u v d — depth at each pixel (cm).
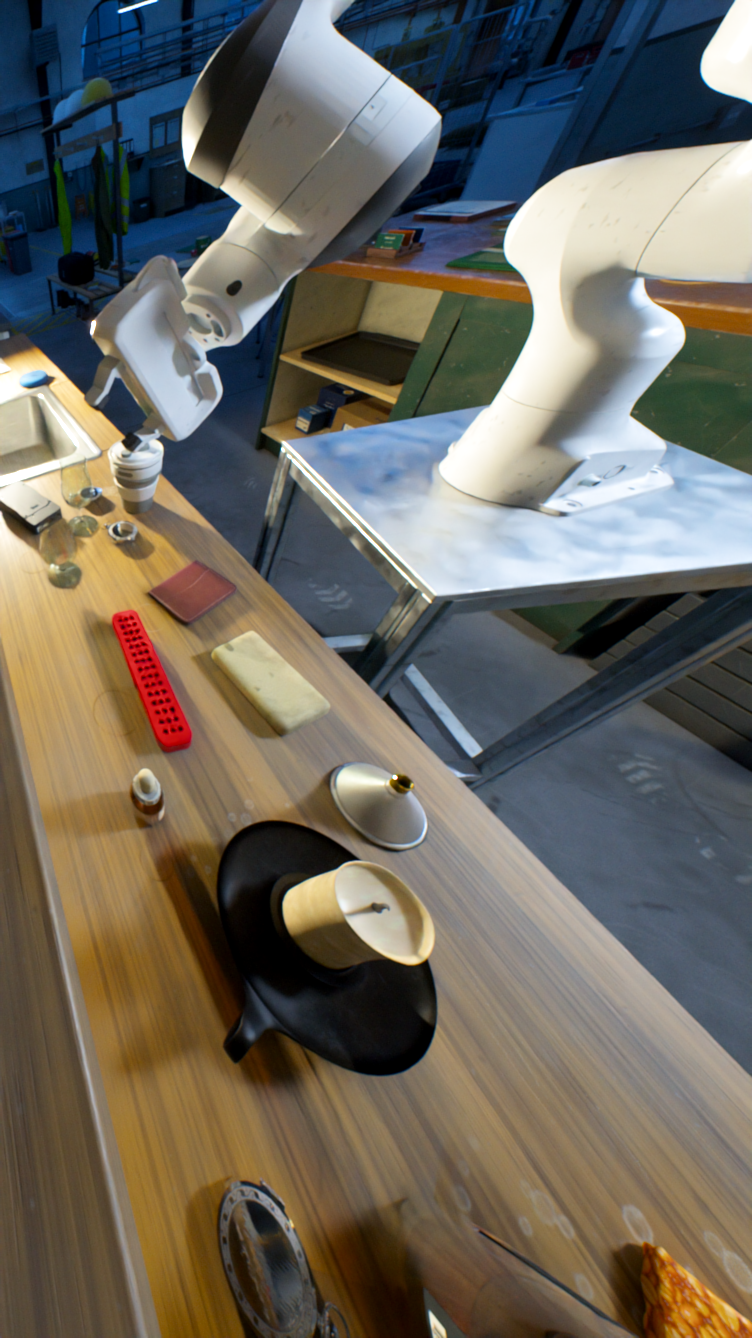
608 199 41.3
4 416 127.8
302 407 206.4
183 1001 32.1
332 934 24.5
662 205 38.7
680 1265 21.6
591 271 43.8
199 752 44.3
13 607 65.4
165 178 806.5
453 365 119.9
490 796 99.8
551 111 279.6
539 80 454.7
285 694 44.7
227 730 45.3
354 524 63.6
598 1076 25.9
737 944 77.1
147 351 37.9
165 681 48.7
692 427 83.4
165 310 36.3
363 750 41.1
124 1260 10.5
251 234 36.6
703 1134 23.9
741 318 72.7
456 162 440.0
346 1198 25.0
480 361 113.5
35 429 131.8
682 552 47.4
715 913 80.2
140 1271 11.0
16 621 63.2
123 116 787.4
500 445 55.9
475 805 36.2
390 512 61.3
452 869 33.8
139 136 810.7
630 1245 22.2
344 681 46.1
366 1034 27.3
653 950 78.8
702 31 230.6
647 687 63.7
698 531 48.7
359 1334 22.2
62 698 52.4
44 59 972.2
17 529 79.5
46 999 14.0
